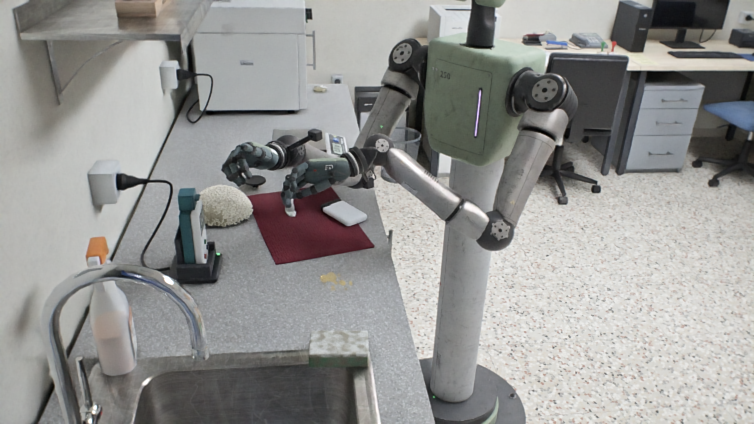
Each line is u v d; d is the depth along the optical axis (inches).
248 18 87.64
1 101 39.34
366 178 60.16
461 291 77.43
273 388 47.98
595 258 130.37
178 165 77.75
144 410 44.74
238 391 47.70
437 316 82.10
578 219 145.03
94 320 43.11
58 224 48.02
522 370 100.09
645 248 134.59
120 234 64.41
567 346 105.59
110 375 45.33
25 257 42.13
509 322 110.74
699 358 104.04
